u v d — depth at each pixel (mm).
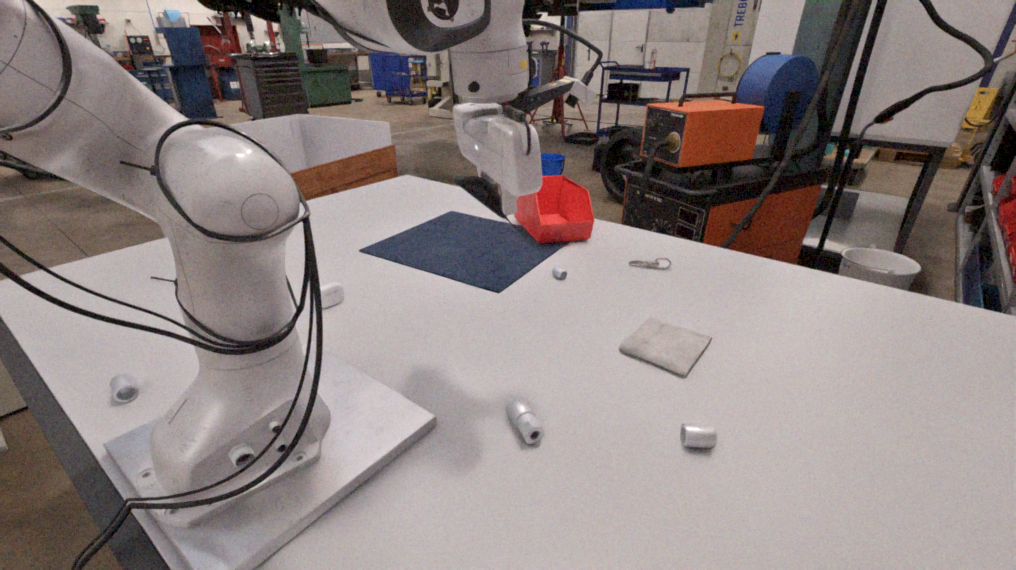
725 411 704
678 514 552
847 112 2004
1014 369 795
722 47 5591
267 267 488
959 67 2005
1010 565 499
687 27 9765
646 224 1839
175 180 399
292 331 573
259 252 441
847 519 546
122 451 610
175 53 7450
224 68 10296
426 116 8423
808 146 2040
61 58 350
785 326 913
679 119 1721
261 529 514
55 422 686
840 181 2172
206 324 502
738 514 552
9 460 1563
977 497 573
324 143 2397
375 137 2237
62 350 838
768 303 992
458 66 534
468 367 797
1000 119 3553
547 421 685
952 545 519
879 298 1012
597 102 10311
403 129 7223
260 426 554
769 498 571
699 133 1732
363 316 942
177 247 438
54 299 444
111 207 3886
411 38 452
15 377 776
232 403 539
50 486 1473
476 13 465
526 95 589
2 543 1306
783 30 2341
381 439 630
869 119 2253
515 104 587
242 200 402
